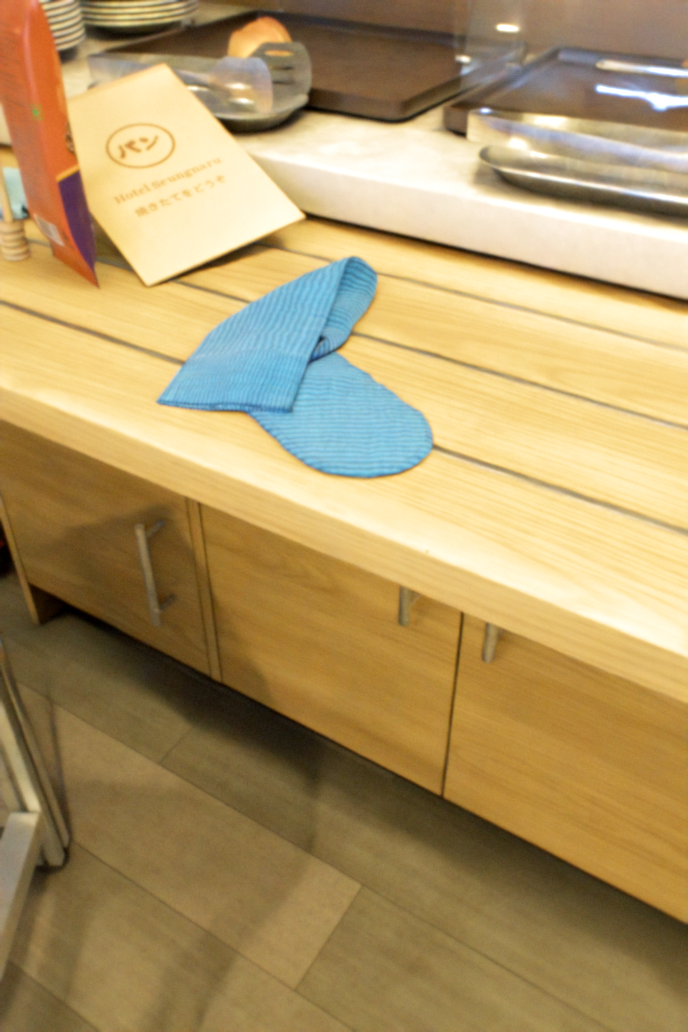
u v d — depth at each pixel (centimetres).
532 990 103.6
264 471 46.9
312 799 123.4
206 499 49.1
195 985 104.3
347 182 69.2
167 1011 102.1
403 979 104.7
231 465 47.4
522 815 104.9
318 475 46.6
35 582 141.6
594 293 63.2
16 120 59.0
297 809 122.2
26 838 103.7
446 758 107.9
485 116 66.4
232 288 64.3
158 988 104.1
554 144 63.6
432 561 42.1
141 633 131.6
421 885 113.6
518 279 65.1
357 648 104.9
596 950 107.1
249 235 67.1
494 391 53.0
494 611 41.6
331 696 113.3
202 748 130.2
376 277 61.7
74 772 127.1
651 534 42.7
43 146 57.7
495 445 48.6
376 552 43.9
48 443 117.5
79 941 108.4
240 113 80.7
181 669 141.9
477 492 45.4
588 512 44.1
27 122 57.8
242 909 111.4
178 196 68.9
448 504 44.7
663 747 86.7
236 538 106.2
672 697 38.6
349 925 109.7
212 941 108.3
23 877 101.1
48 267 67.4
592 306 61.6
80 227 61.4
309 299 57.3
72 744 130.9
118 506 116.5
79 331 59.2
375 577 96.3
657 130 63.1
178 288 64.3
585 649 39.8
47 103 56.2
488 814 108.5
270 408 50.5
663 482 45.9
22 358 56.5
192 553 113.0
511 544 42.2
